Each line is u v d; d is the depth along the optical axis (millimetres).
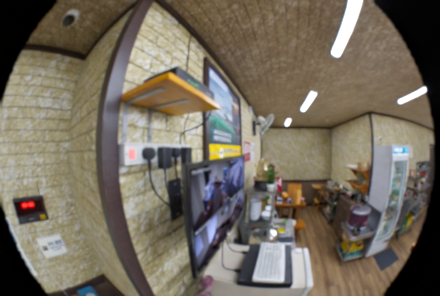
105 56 346
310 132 3957
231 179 577
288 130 4247
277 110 2430
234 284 394
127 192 356
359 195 1659
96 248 481
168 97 353
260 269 399
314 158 3928
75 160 463
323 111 2112
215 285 426
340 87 1071
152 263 394
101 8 232
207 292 310
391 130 1154
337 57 580
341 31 340
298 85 1303
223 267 501
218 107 482
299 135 4111
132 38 290
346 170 2601
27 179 232
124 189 347
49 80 326
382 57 278
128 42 282
